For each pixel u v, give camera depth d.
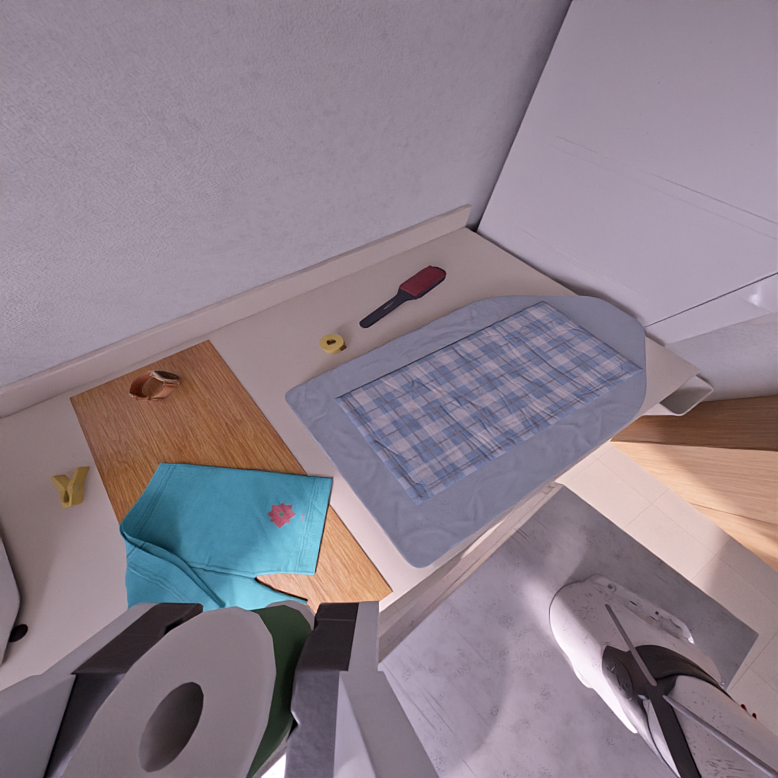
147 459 0.319
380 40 0.216
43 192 0.194
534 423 0.307
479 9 0.231
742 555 0.931
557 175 0.348
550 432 0.306
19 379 0.319
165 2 0.153
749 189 0.241
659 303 0.365
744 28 0.192
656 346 0.386
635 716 0.255
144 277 0.288
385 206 0.376
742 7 0.187
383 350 0.358
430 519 0.268
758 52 0.194
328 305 0.426
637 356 0.351
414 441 0.299
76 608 0.258
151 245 0.263
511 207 0.430
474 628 0.376
